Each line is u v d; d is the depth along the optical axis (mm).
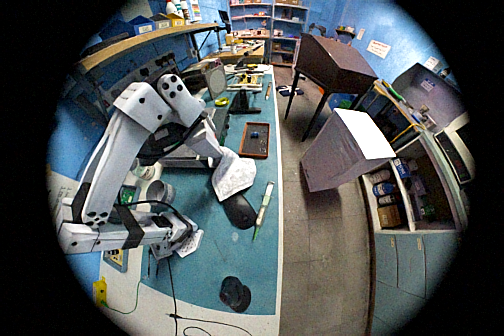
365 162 468
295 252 836
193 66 491
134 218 94
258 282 198
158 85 61
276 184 307
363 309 494
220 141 316
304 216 978
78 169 136
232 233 249
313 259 801
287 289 687
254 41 1262
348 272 712
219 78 446
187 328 119
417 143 480
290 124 1503
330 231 907
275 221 264
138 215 108
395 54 611
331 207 1011
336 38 1577
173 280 180
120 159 54
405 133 790
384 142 492
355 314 485
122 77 225
